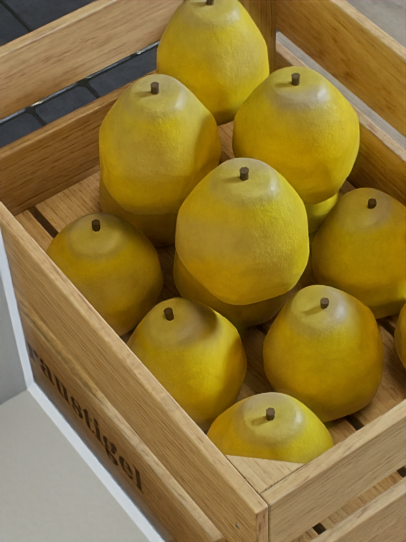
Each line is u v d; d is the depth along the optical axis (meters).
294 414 0.863
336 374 0.917
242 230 0.856
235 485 0.756
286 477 0.758
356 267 0.969
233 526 0.787
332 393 0.924
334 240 0.973
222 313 0.981
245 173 0.854
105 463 0.960
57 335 0.900
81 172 1.110
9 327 0.396
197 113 0.920
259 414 0.866
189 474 0.808
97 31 1.020
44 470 0.403
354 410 0.951
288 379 0.927
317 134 0.909
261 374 0.992
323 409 0.934
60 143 1.073
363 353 0.921
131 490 0.938
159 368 0.911
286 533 0.785
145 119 0.901
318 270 0.998
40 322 0.945
